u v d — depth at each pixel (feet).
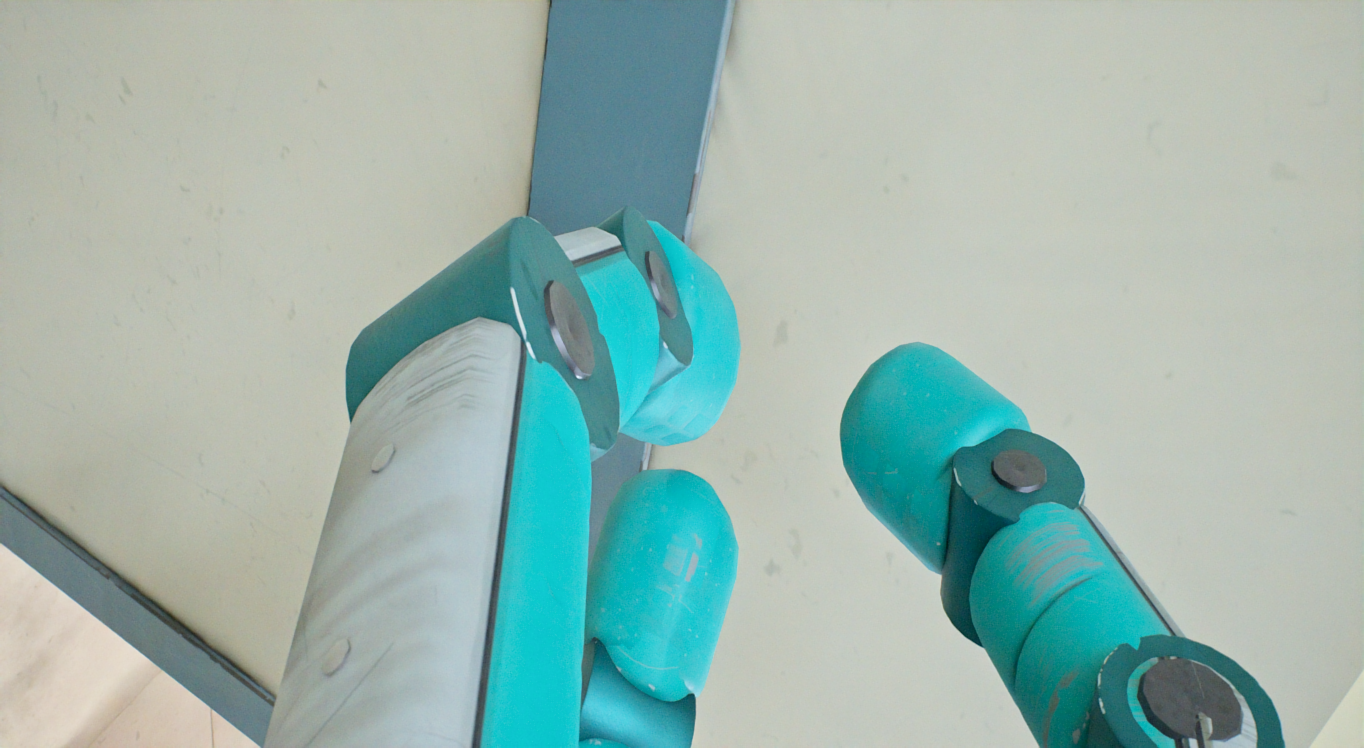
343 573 0.258
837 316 0.791
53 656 5.309
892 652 0.883
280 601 1.245
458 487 0.260
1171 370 0.699
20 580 4.952
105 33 1.024
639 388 0.406
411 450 0.275
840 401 0.817
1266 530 0.710
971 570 0.479
